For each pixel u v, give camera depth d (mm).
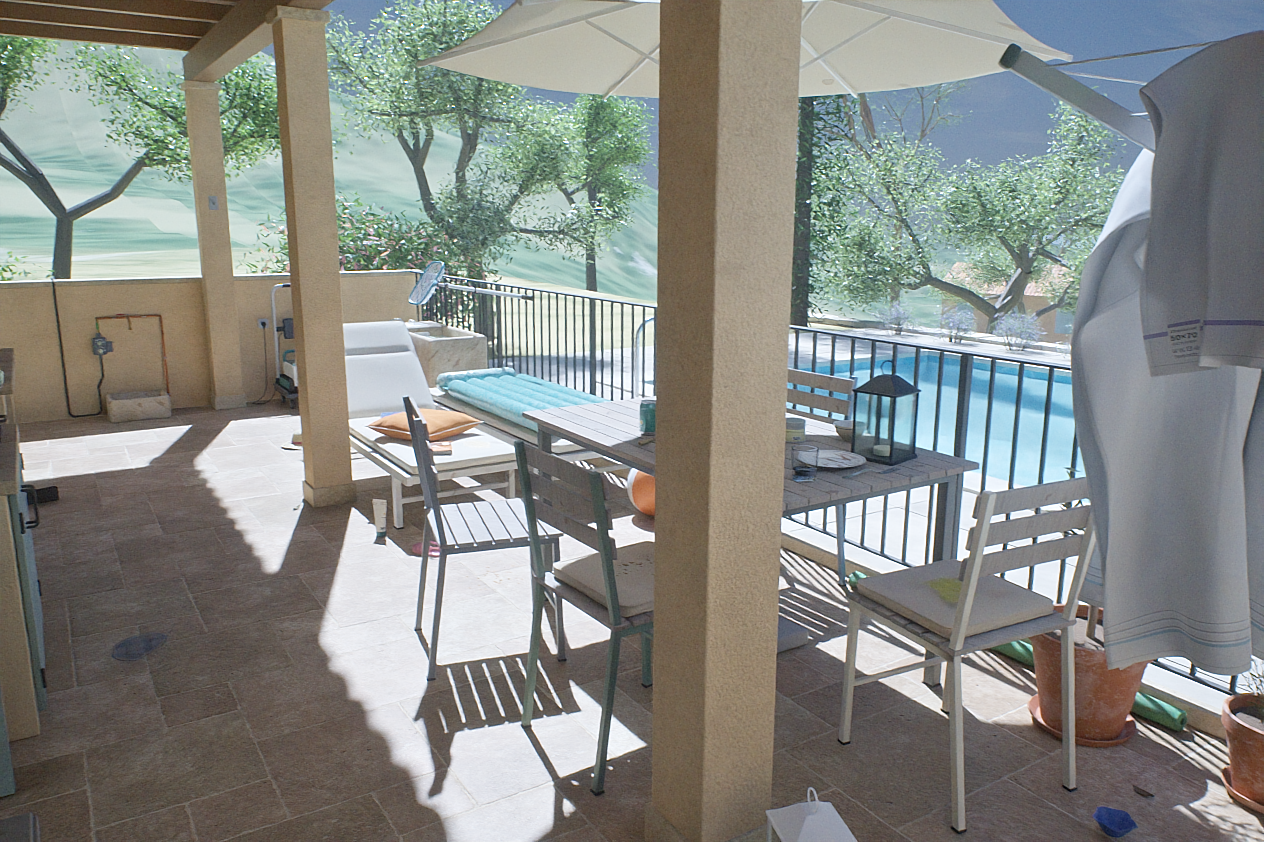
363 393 5376
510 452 4534
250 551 4177
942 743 2671
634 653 3213
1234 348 1013
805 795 2429
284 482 5260
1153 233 1047
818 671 3094
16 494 2602
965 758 2597
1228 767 2505
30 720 2676
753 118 1780
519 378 5969
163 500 4919
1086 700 2621
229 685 2989
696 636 1984
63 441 6190
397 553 4157
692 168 1818
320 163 4521
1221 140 995
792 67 1807
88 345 6868
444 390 5927
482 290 6529
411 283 8078
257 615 3510
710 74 1741
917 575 2592
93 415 6947
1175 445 1500
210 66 6060
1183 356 1068
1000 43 2856
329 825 2303
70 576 3881
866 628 3416
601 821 2322
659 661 2122
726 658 1996
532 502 2617
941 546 2891
